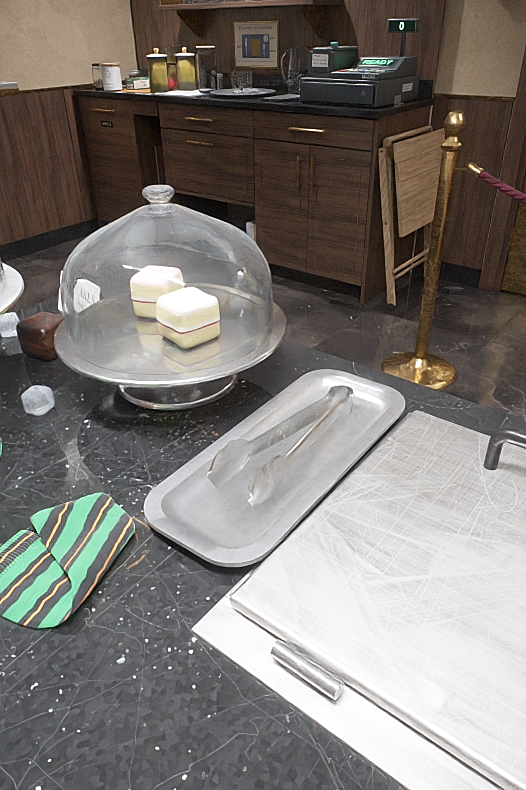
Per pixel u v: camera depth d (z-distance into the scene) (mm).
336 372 611
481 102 2758
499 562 393
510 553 399
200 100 3049
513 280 3048
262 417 544
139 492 480
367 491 454
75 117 3713
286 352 680
